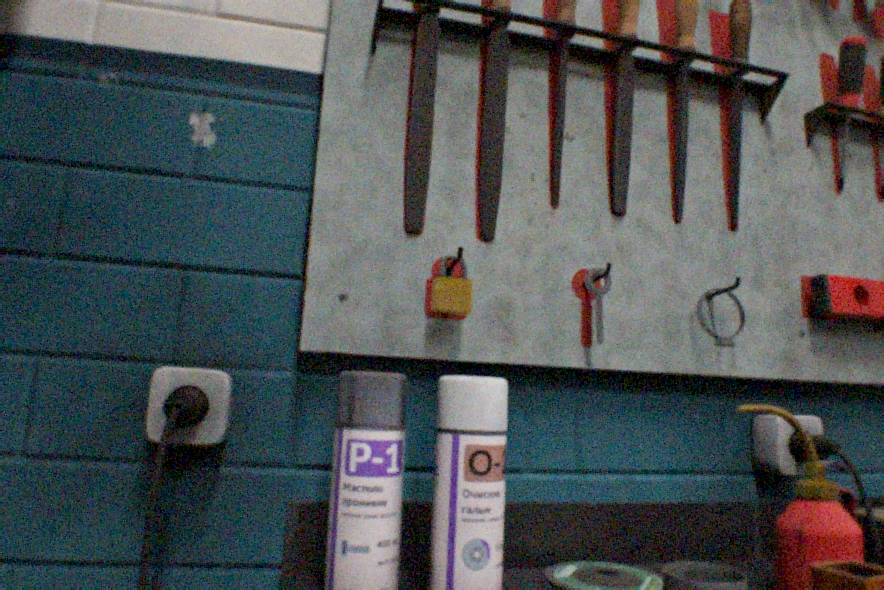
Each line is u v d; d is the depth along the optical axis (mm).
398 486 520
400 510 524
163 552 568
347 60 659
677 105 752
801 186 780
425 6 653
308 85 680
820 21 841
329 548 507
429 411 651
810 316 749
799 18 831
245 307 624
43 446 558
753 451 732
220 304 619
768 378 720
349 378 524
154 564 566
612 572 588
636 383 713
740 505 710
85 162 609
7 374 562
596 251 692
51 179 599
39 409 563
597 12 748
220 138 646
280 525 597
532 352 654
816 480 562
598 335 637
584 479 680
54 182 599
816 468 564
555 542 650
